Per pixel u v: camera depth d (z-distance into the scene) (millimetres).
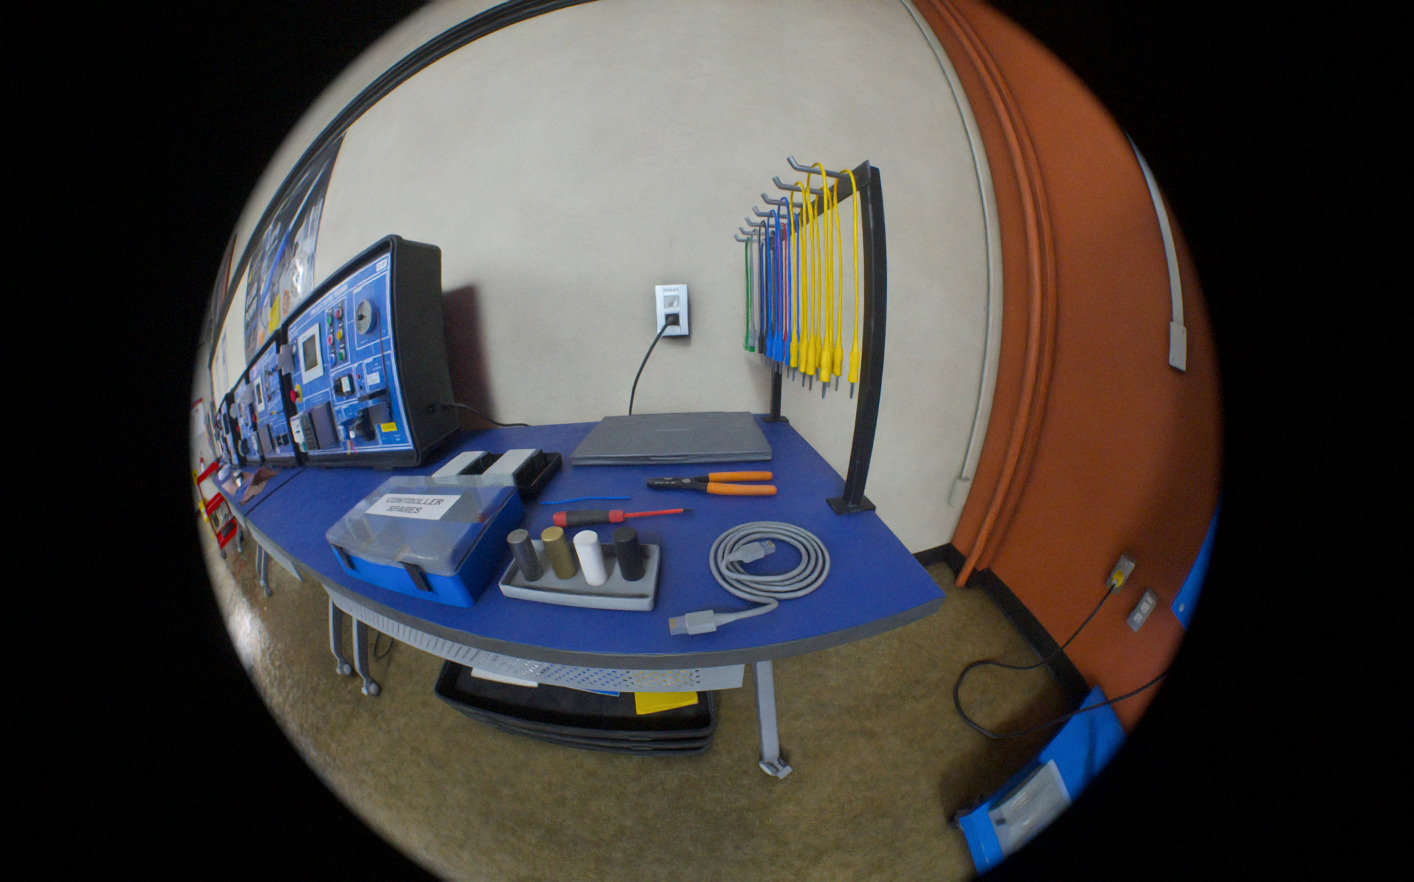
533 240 612
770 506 389
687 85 478
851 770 438
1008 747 271
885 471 931
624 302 697
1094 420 454
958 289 730
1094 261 314
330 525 254
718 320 733
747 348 665
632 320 715
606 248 645
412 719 393
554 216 597
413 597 201
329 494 335
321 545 206
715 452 502
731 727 625
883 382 822
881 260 266
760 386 800
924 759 391
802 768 477
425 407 481
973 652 667
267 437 330
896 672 706
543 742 515
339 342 358
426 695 507
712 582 271
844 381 812
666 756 536
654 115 515
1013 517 818
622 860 209
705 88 486
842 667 774
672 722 531
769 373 789
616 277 674
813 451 546
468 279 619
